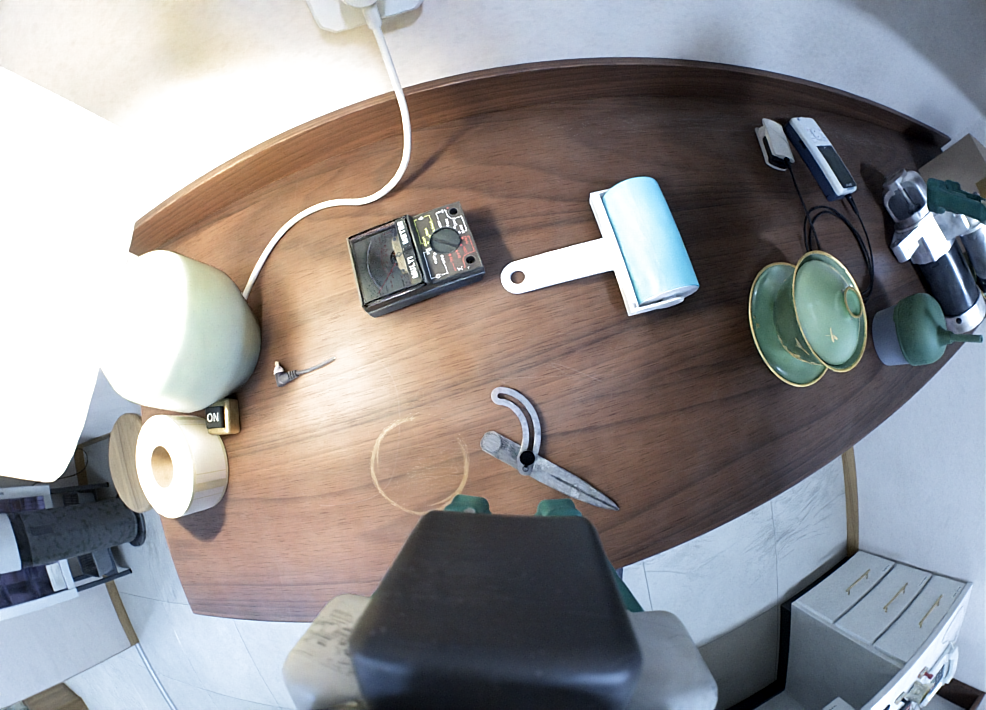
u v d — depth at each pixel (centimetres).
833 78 26.4
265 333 28.3
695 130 31.1
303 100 24.0
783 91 29.7
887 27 13.0
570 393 27.2
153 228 27.2
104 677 83.3
